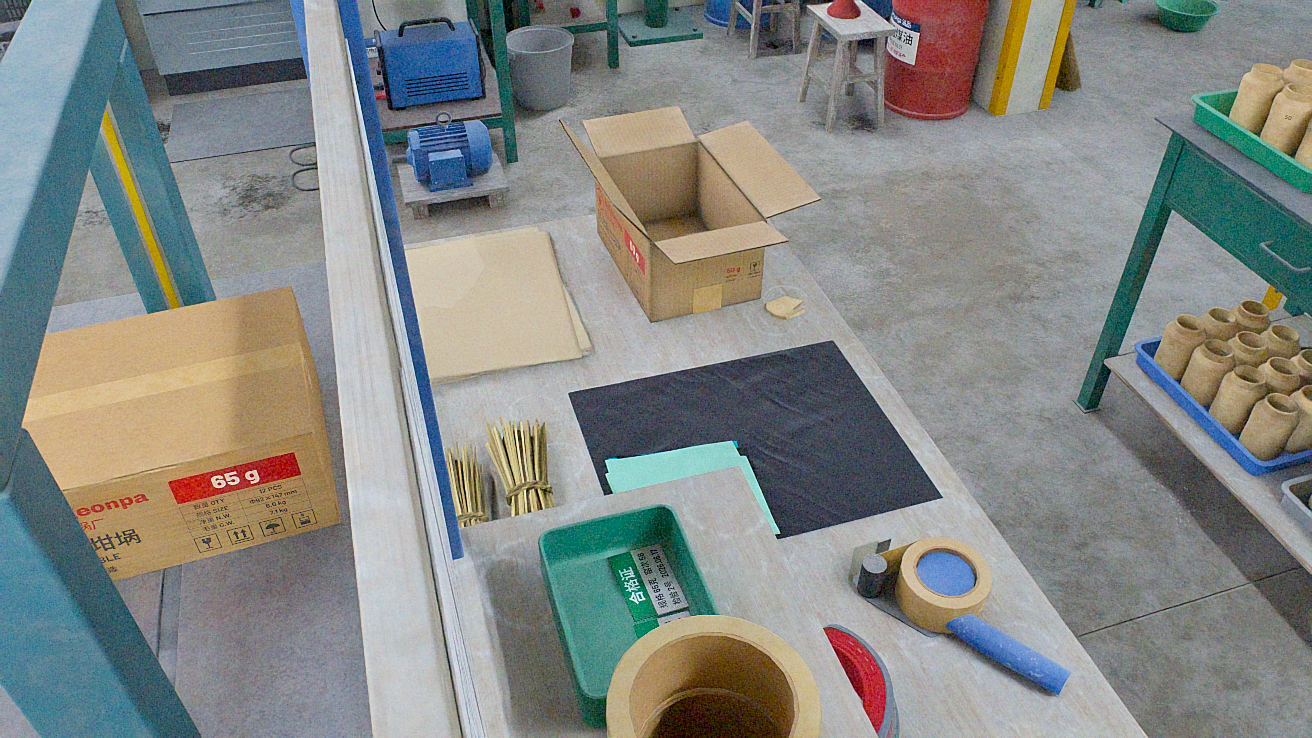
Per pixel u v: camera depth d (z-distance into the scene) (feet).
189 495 3.835
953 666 3.629
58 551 2.524
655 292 5.052
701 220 5.902
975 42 12.121
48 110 3.247
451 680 0.662
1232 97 6.887
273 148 11.944
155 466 3.714
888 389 4.794
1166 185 7.065
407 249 5.625
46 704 2.762
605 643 2.194
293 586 3.964
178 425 3.885
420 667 0.539
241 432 3.858
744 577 2.351
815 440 4.519
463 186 10.789
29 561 2.433
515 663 2.169
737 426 4.586
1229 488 7.031
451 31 11.127
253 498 3.958
